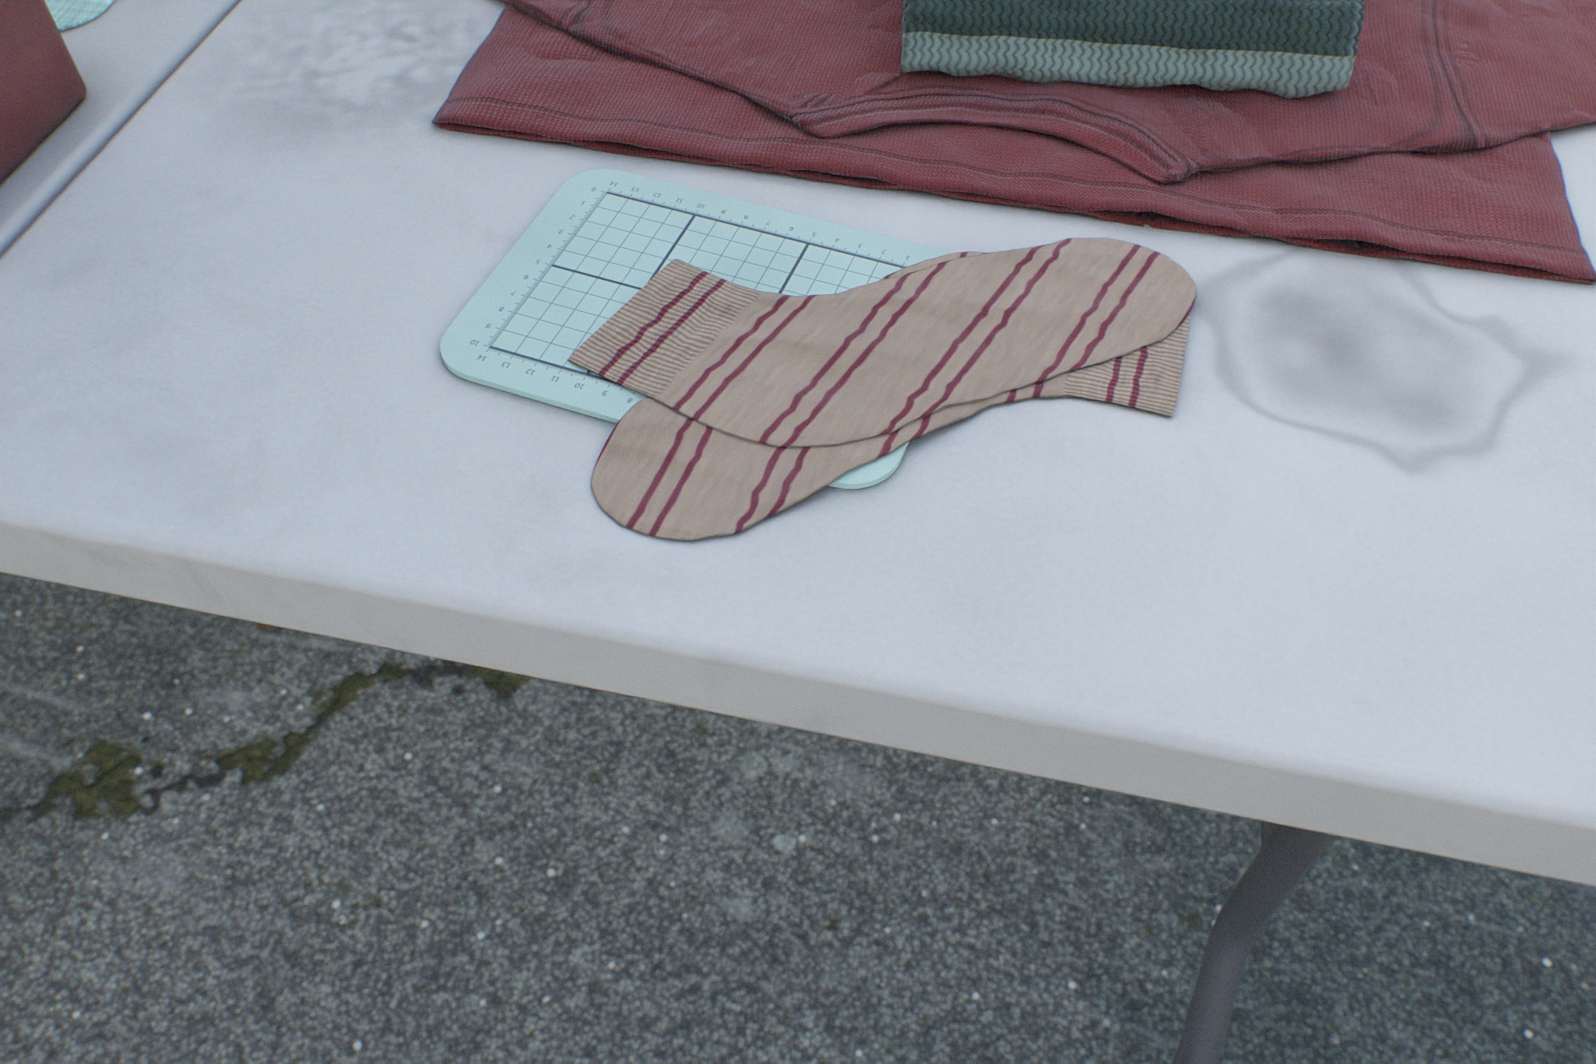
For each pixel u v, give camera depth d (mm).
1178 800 408
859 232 522
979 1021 1051
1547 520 438
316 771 1182
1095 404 469
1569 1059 1040
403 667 1253
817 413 452
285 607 434
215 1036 1033
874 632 404
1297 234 523
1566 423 467
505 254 515
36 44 540
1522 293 512
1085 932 1099
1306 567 424
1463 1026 1055
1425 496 444
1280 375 480
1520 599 417
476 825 1151
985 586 416
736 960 1079
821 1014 1052
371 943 1083
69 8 619
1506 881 1135
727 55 590
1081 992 1067
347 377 470
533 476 442
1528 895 1127
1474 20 622
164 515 428
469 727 1213
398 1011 1048
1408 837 396
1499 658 402
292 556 419
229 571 423
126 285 499
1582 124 581
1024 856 1142
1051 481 445
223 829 1144
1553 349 491
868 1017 1052
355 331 485
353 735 1205
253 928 1089
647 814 1161
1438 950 1095
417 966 1071
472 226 525
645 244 515
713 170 552
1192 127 561
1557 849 383
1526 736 385
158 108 573
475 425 456
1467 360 487
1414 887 1130
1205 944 1095
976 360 473
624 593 412
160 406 459
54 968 1065
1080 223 534
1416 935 1103
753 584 415
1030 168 547
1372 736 384
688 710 1229
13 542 439
